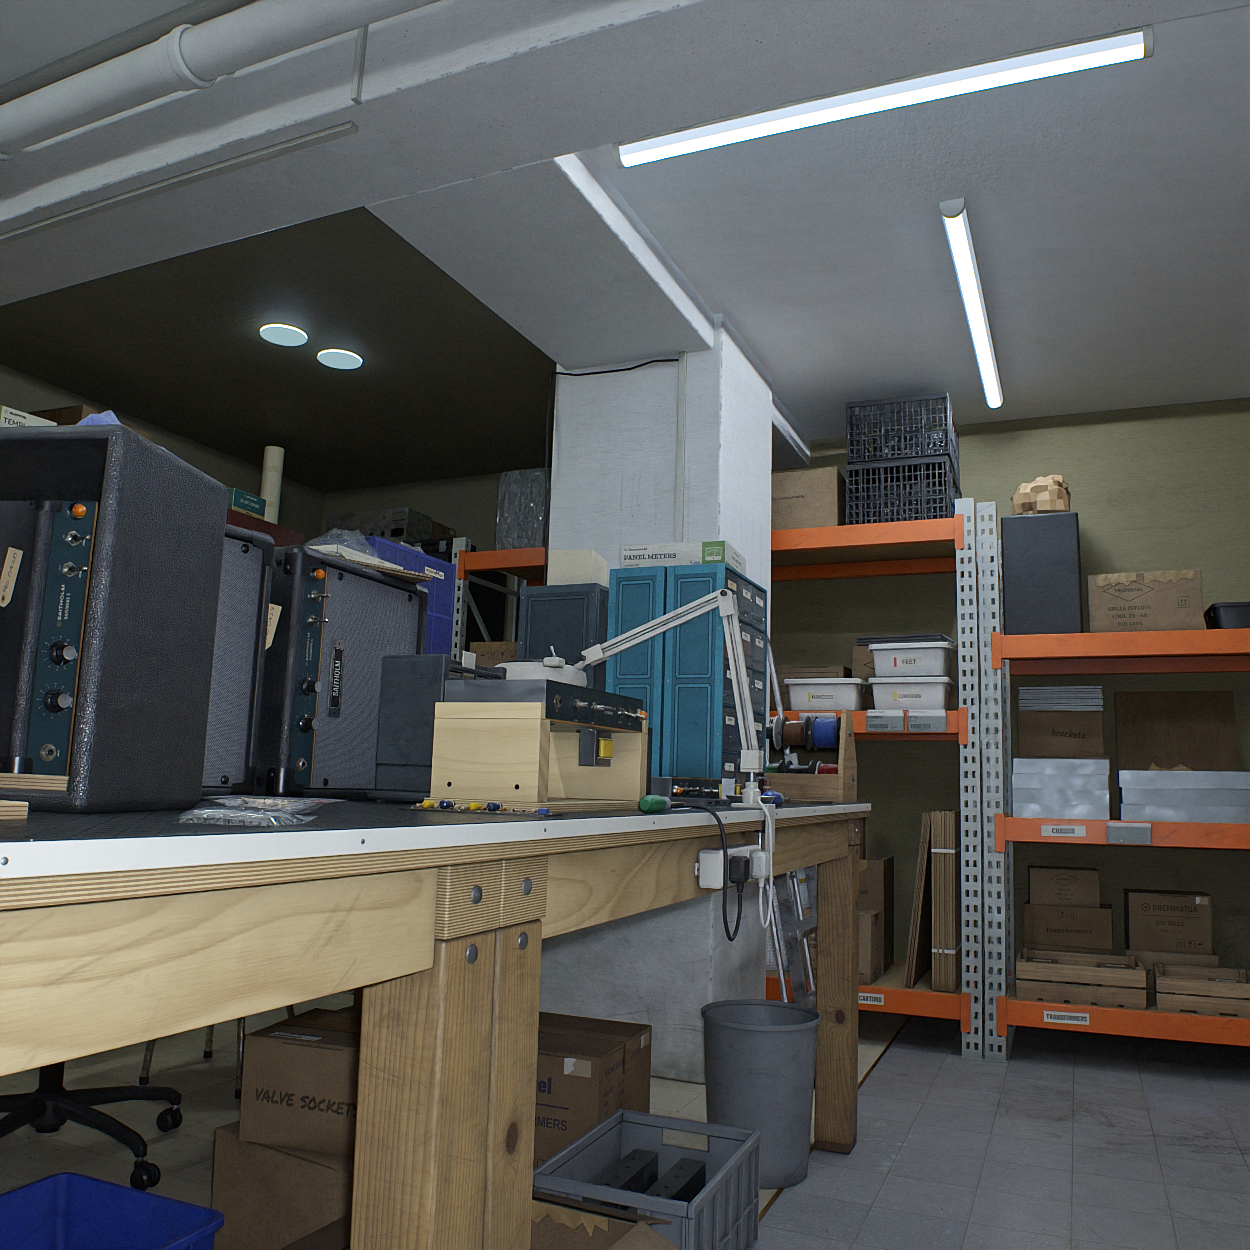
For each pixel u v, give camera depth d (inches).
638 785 58.85
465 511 206.56
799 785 99.54
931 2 70.53
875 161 97.55
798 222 109.11
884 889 149.03
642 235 110.04
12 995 21.01
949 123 91.18
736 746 89.51
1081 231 108.08
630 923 123.41
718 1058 89.38
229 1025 135.04
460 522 206.64
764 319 132.77
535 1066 40.71
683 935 120.48
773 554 165.75
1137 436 156.89
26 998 21.30
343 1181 63.82
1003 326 131.81
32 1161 84.43
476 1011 36.92
